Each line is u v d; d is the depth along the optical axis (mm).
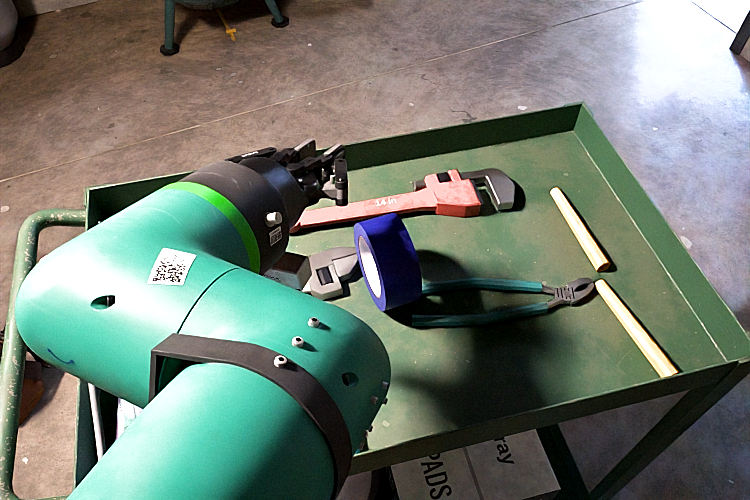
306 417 291
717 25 2571
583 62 2420
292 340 320
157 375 334
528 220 888
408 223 886
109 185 859
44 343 360
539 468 1159
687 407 853
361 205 877
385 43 2506
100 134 2179
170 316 339
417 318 772
